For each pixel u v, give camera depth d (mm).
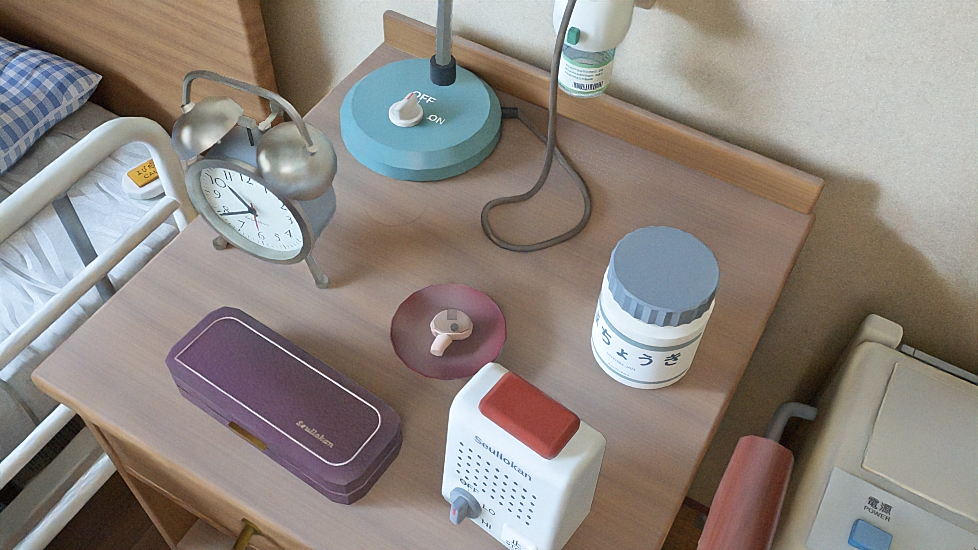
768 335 911
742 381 986
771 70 696
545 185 724
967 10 589
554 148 743
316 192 570
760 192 718
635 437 586
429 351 618
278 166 554
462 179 725
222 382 562
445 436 582
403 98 741
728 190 727
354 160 735
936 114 651
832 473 608
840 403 650
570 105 759
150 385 599
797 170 694
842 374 677
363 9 886
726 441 1083
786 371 936
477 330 630
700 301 540
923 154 678
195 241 677
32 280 932
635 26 733
